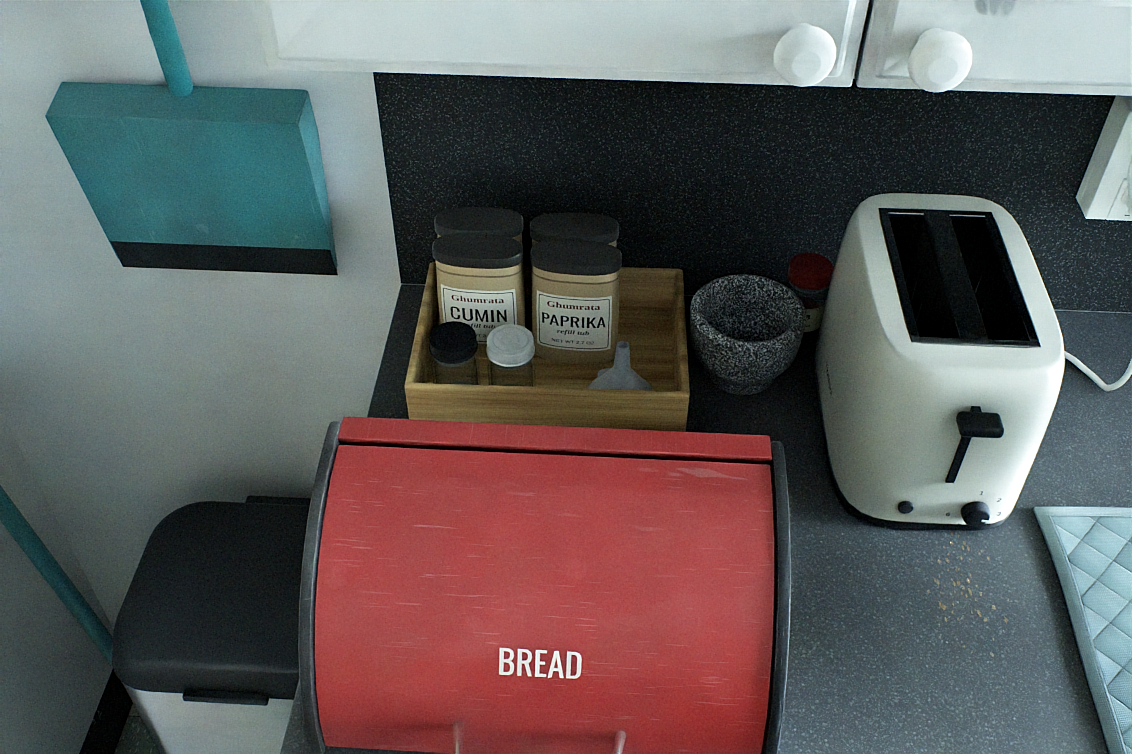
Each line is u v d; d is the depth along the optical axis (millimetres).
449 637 781
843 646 904
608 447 825
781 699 773
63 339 1341
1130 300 1189
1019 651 900
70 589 1403
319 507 797
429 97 1067
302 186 1095
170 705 1298
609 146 1094
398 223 1176
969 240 1023
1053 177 1087
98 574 1692
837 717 858
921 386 872
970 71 674
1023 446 906
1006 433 894
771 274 1194
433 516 796
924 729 851
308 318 1292
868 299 930
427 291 1129
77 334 1333
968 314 907
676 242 1171
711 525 789
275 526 1390
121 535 1617
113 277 1265
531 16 666
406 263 1214
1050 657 896
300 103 1043
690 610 774
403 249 1201
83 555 1659
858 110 1049
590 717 793
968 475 929
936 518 969
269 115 1034
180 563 1350
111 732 1803
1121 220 1118
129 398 1408
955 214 1005
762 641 771
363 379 1357
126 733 1833
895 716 859
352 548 790
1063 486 1025
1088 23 648
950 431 895
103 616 1763
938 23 654
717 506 796
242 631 1281
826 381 1056
